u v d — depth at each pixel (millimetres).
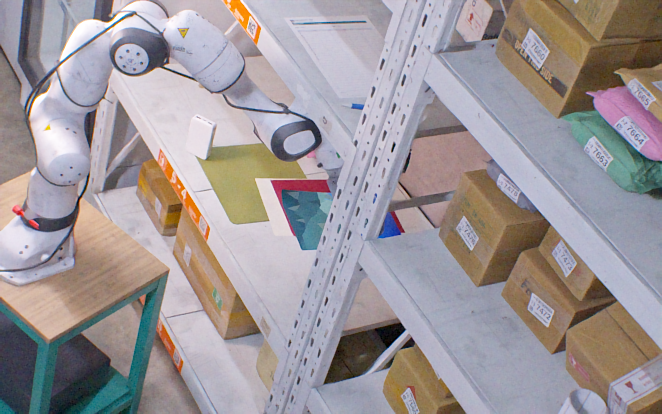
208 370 3207
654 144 1824
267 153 3216
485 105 1975
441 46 2057
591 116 1946
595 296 2175
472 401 2109
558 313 2186
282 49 2507
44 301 2705
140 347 3045
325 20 2641
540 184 1866
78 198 2754
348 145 2332
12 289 2708
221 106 3329
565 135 1963
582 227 1799
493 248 2251
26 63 3946
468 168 3026
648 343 2056
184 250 3424
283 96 3444
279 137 2561
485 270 2284
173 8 3417
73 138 2559
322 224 3047
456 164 3066
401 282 2271
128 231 3540
